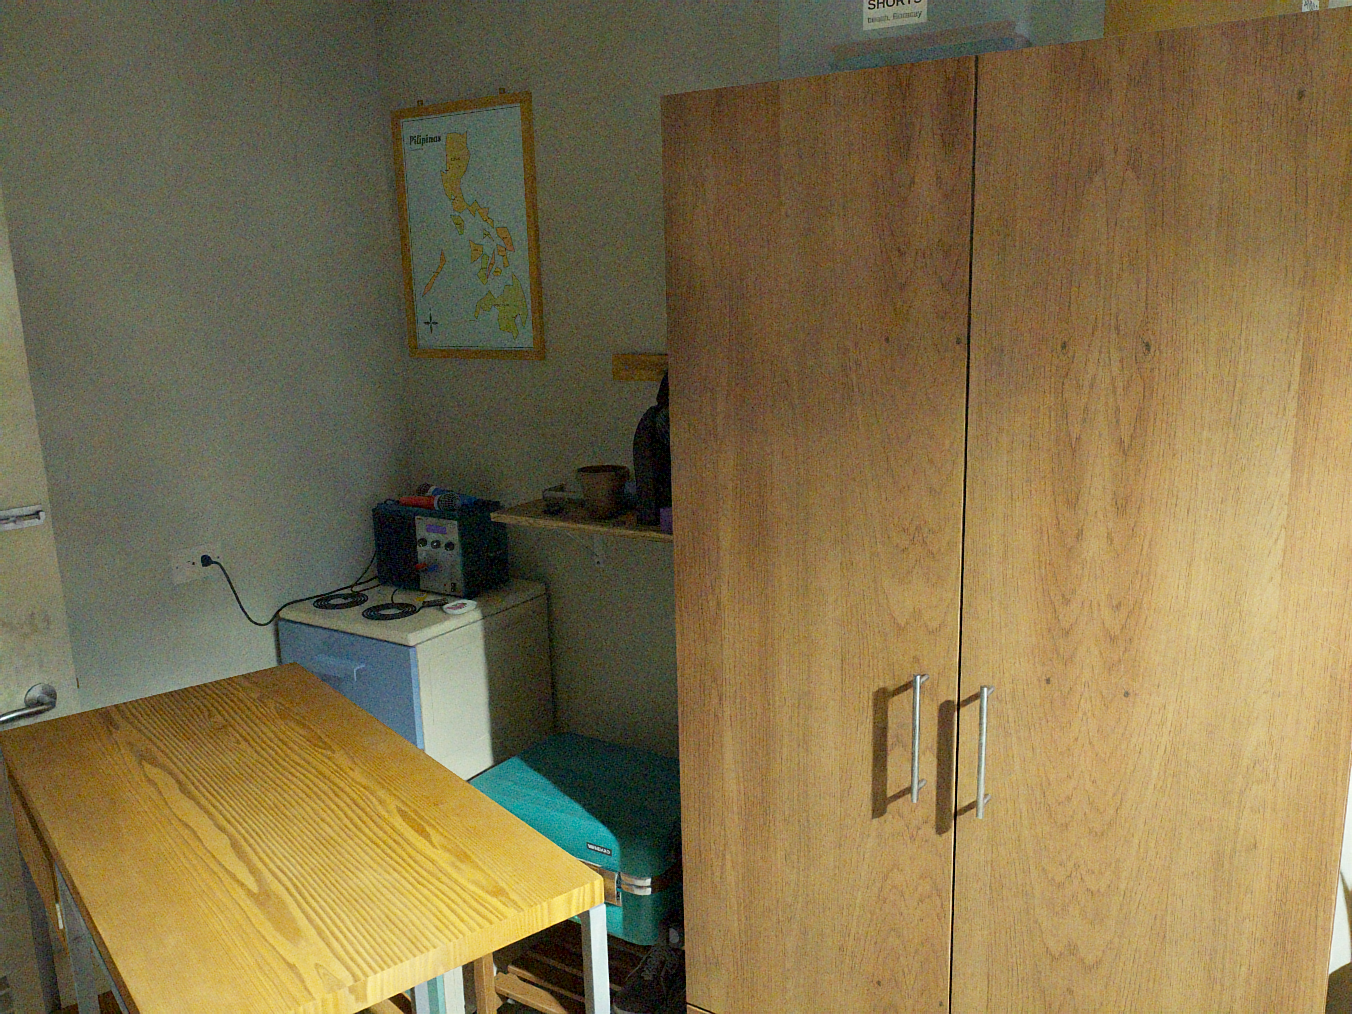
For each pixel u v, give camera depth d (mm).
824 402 1565
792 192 1530
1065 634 1444
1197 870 1411
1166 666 1383
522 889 1317
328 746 1740
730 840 1809
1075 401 1380
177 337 2285
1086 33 1810
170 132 2230
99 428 2164
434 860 1388
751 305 1598
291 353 2524
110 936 1245
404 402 2826
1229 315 1269
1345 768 1296
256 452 2470
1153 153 1279
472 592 2542
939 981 1648
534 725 2662
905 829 1629
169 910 1293
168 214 2243
